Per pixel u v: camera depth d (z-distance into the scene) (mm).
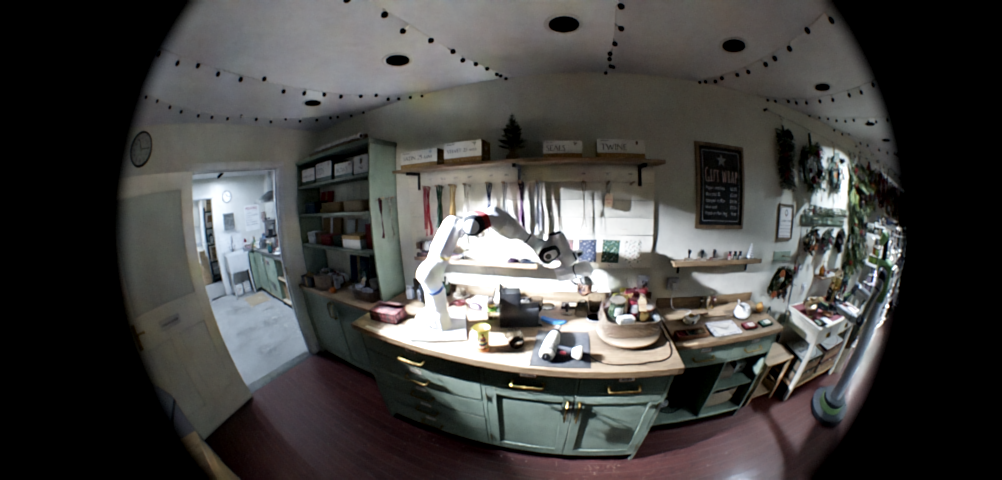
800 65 425
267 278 2966
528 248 1653
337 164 1710
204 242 2844
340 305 1722
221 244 2549
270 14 350
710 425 984
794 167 971
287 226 1811
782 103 922
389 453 1040
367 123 1882
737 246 1276
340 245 1842
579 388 967
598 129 1445
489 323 1378
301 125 1727
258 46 478
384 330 1229
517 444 1131
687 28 680
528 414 1071
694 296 1410
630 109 1367
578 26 883
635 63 1166
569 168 1511
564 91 1457
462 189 1710
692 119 1255
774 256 1155
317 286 1850
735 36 568
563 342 1148
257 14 299
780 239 1125
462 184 1590
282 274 2915
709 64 919
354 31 730
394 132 1817
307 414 1123
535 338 1209
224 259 2609
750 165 1163
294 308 1852
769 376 1004
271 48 552
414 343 1136
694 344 996
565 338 1183
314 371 1677
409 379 1185
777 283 1106
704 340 998
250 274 2972
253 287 3016
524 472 1004
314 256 2096
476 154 1480
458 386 1141
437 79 1470
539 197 1546
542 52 1171
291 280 1819
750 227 1225
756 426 717
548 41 1047
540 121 1529
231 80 558
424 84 1523
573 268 1266
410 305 1582
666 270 1453
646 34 838
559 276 1334
